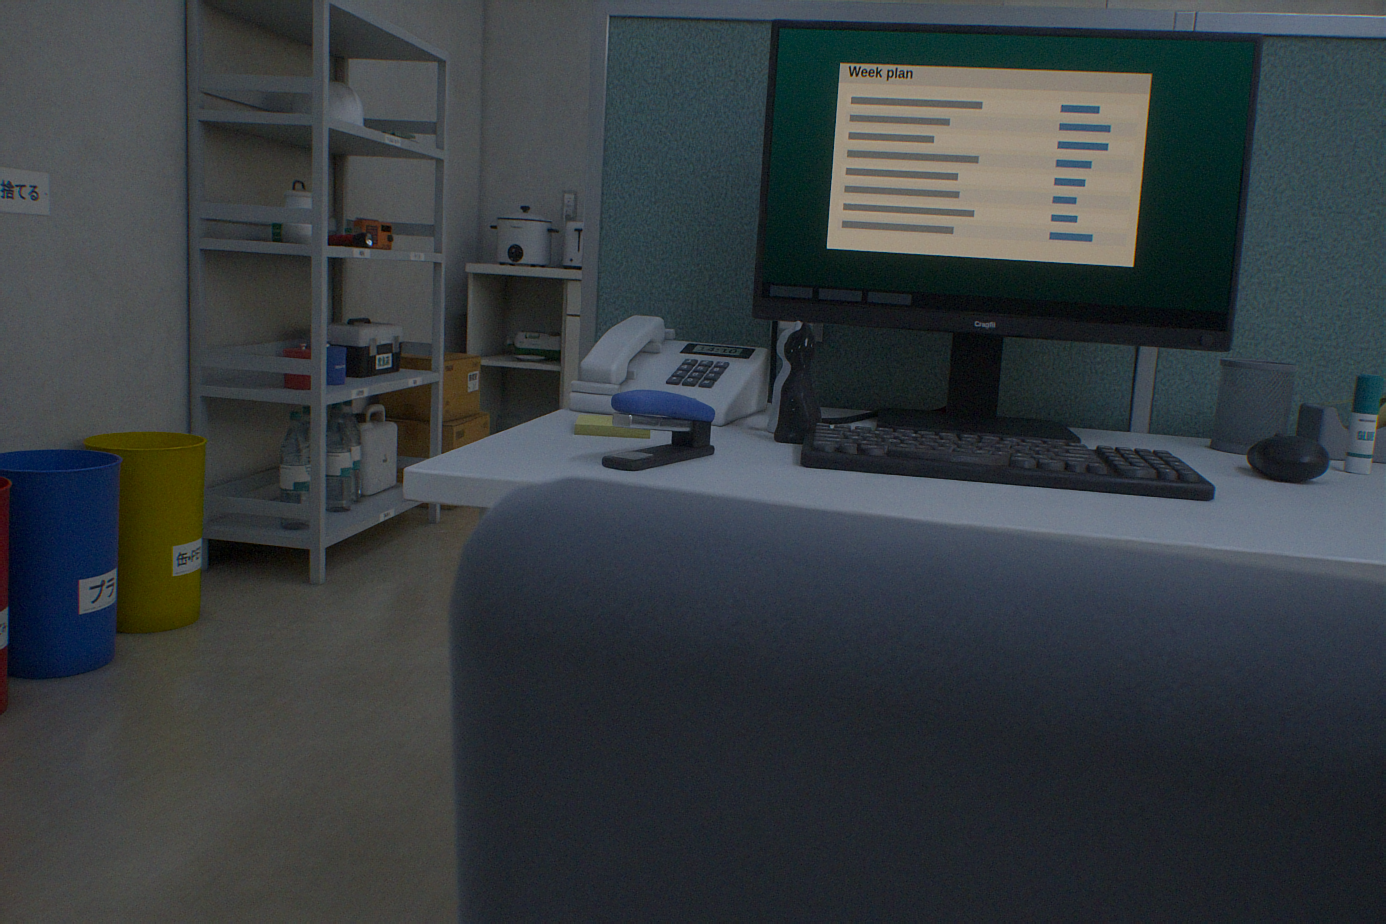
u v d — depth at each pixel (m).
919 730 0.179
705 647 0.190
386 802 2.032
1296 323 1.451
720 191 1.549
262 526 3.414
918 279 1.337
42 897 1.675
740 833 0.194
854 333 1.545
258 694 2.481
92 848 1.817
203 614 2.987
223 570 3.398
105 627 2.574
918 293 1.338
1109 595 0.176
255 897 1.710
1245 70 1.263
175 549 2.823
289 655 2.729
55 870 1.748
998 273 1.321
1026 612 0.176
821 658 0.184
